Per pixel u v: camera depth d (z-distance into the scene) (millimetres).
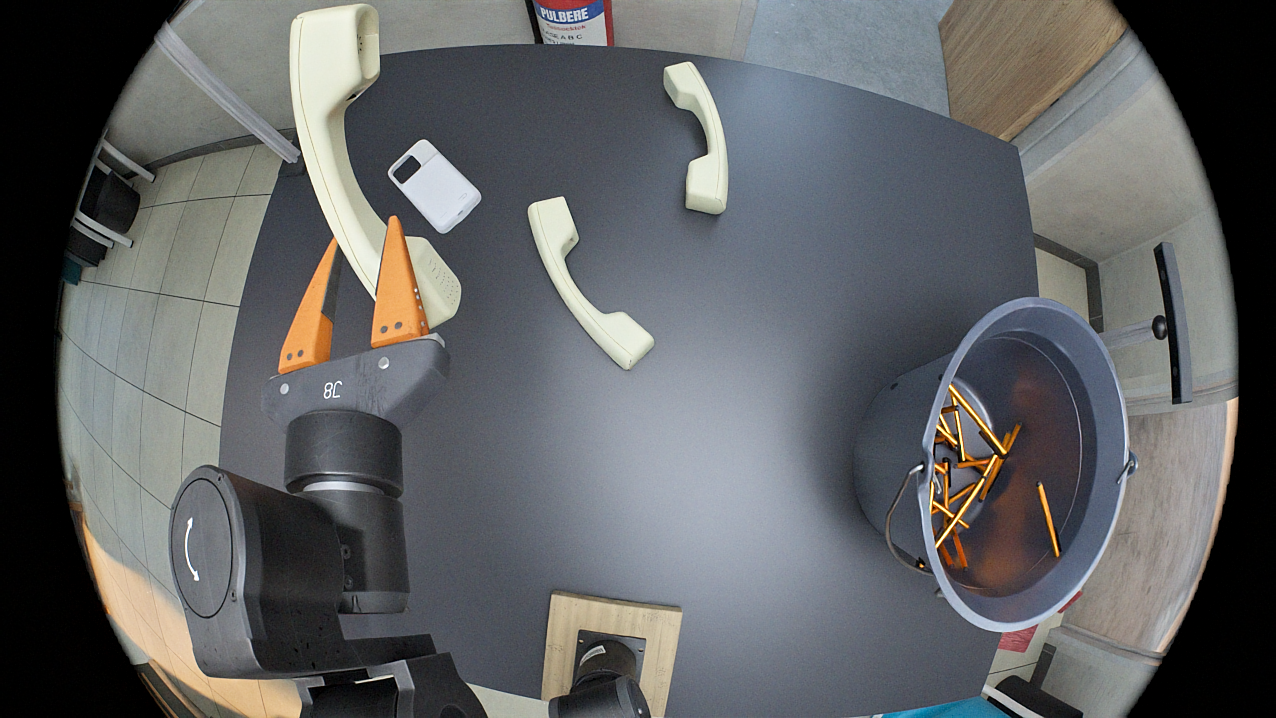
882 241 593
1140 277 1058
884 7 1537
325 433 181
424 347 215
